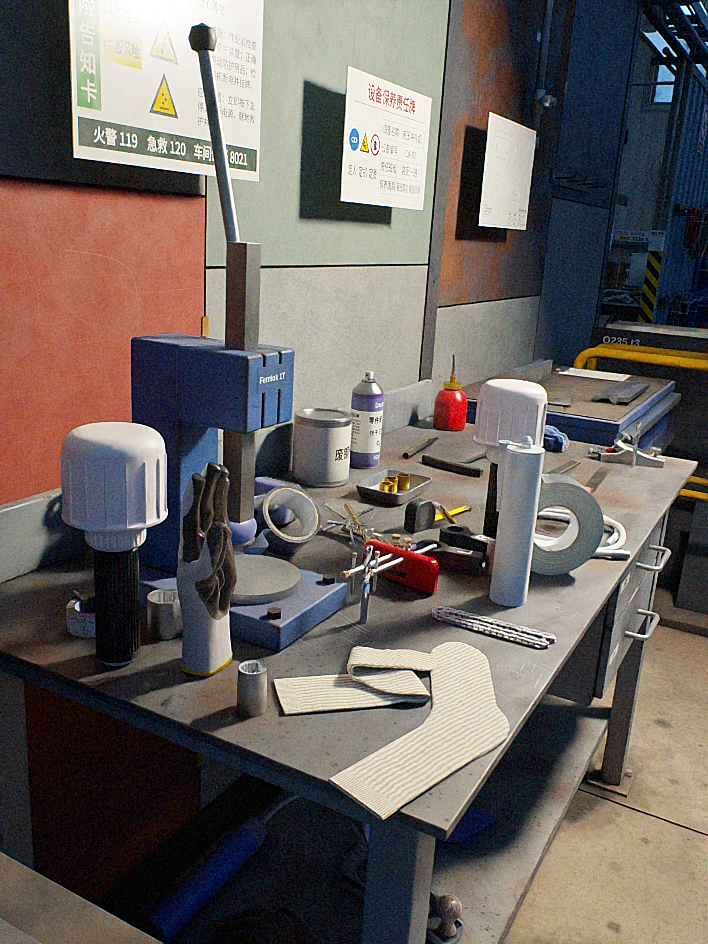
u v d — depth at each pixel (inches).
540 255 125.51
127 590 35.46
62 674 35.52
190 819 70.64
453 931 56.00
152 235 54.06
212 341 41.36
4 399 46.43
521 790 71.58
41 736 53.69
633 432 85.44
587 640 62.72
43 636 38.56
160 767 65.54
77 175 47.98
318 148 68.85
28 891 26.68
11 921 25.52
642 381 109.01
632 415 88.17
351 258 76.84
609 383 105.85
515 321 121.12
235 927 54.64
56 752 55.15
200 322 59.83
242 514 41.04
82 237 49.11
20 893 26.58
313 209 69.87
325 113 68.80
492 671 37.91
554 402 89.84
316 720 33.32
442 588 46.46
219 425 38.55
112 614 35.47
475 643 40.42
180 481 41.12
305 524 50.75
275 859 62.10
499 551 44.33
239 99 54.51
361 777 29.76
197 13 49.77
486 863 63.00
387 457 72.60
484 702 35.04
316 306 73.07
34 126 44.91
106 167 49.73
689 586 124.19
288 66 63.32
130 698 34.05
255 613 38.99
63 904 26.26
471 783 30.07
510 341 120.82
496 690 36.34
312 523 49.85
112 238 51.14
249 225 62.74
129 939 25.14
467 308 103.97
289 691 34.96
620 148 154.69
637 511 62.05
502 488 43.84
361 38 71.46
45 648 37.52
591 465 74.10
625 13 141.56
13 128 43.82
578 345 155.39
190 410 39.19
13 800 43.42
